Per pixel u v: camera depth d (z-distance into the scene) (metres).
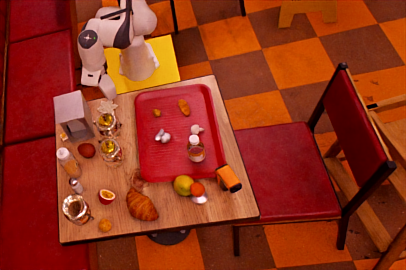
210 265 2.115
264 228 2.135
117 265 2.243
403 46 2.441
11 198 2.119
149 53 1.979
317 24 2.680
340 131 1.610
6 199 2.125
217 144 1.636
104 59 1.580
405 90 2.305
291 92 2.483
